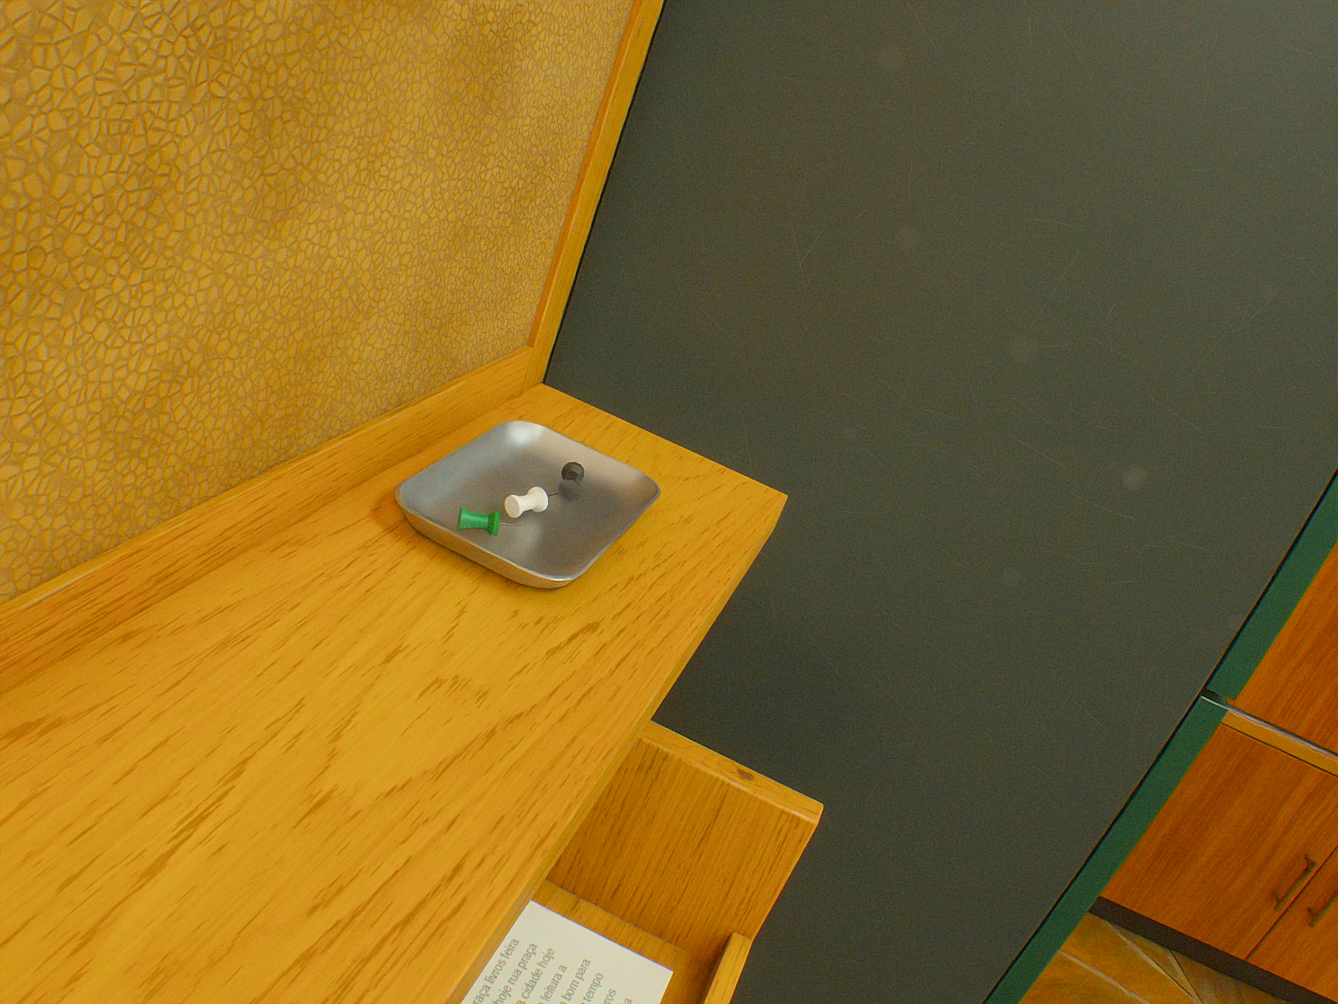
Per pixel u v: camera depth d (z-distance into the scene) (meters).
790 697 0.627
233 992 0.203
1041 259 0.511
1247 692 1.677
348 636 0.317
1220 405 0.505
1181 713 0.557
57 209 0.208
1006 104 0.495
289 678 0.292
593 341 0.597
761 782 0.535
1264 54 0.452
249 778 0.255
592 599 0.381
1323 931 1.747
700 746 0.545
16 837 0.215
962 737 0.601
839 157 0.527
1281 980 1.853
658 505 0.463
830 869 0.656
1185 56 0.463
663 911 0.567
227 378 0.294
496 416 0.488
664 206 0.562
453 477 0.415
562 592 0.379
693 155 0.549
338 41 0.273
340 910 0.230
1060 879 0.609
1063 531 0.548
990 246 0.517
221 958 0.209
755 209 0.548
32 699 0.250
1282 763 1.683
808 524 0.591
